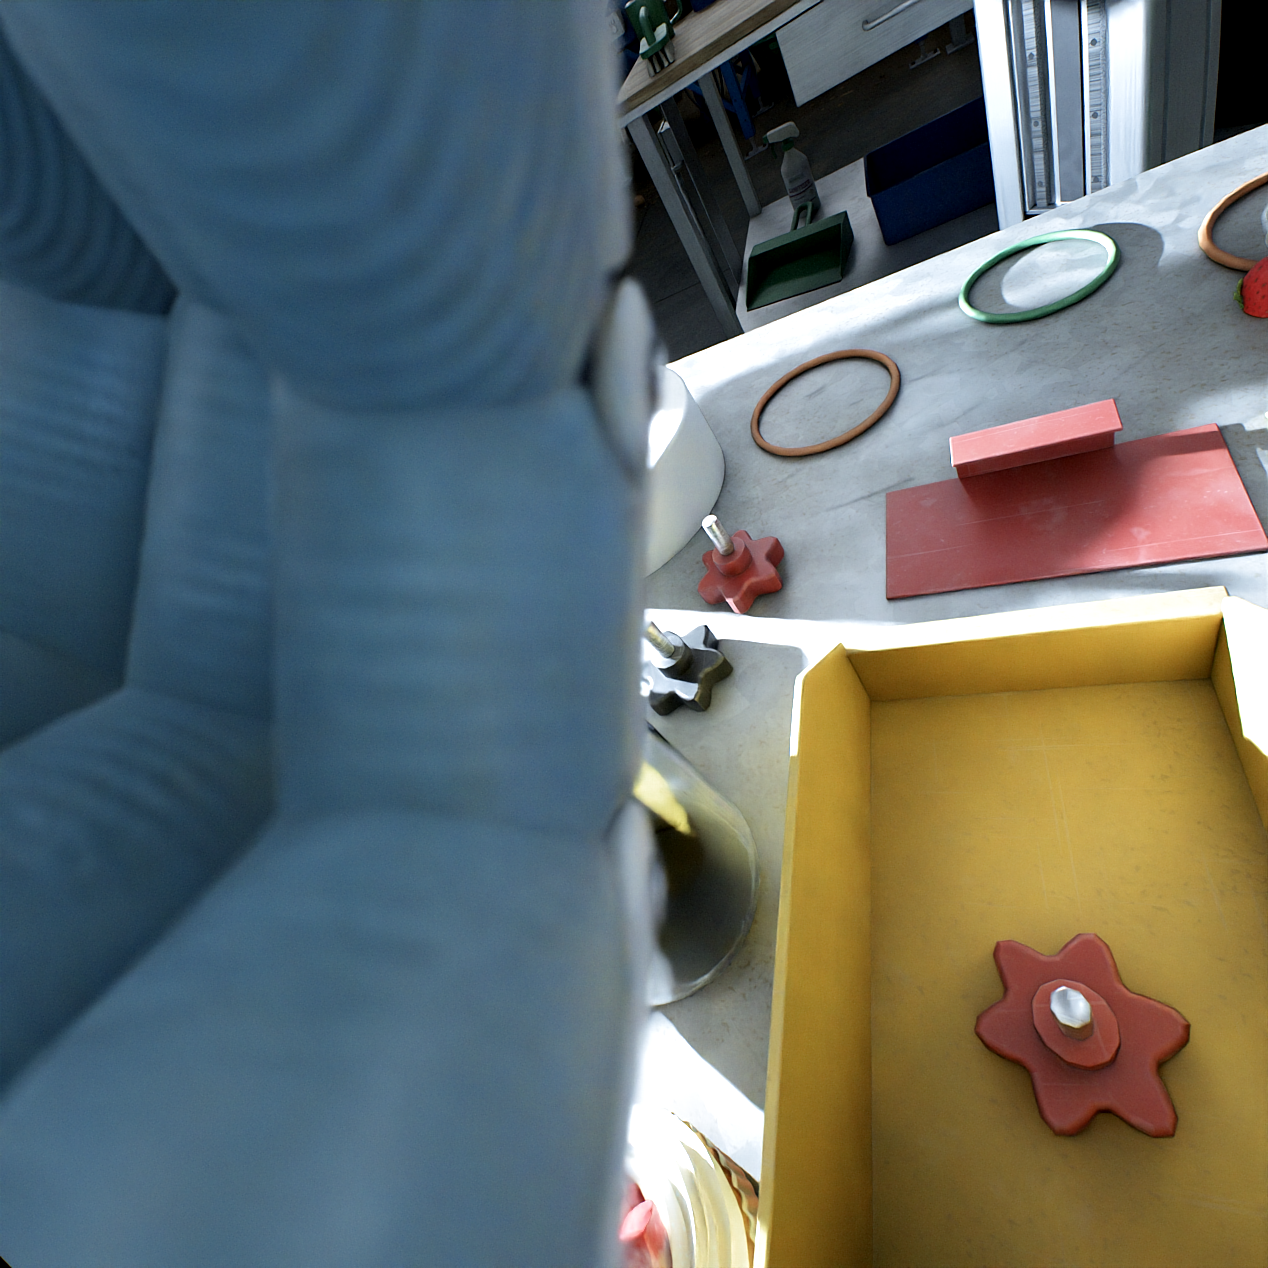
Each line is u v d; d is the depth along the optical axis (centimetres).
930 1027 18.3
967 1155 16.4
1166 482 24.5
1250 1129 14.4
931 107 243.3
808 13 115.0
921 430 32.9
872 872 21.4
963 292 37.1
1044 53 60.2
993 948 18.6
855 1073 17.1
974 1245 15.5
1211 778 18.4
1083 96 60.4
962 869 20.2
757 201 211.5
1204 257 30.4
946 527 28.4
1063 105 61.9
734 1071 20.4
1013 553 26.0
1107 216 35.5
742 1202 16.3
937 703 23.7
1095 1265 14.4
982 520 27.6
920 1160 16.8
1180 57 55.2
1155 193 34.6
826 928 16.7
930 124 158.9
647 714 30.8
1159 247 32.2
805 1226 13.0
